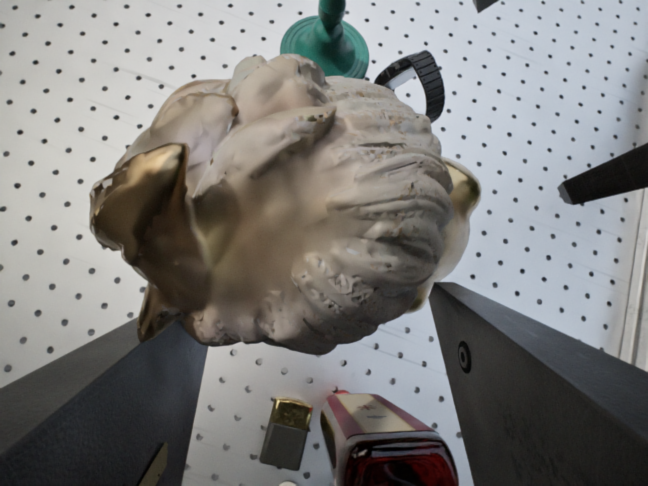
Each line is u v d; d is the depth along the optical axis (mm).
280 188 66
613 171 78
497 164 399
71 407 53
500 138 406
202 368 109
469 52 426
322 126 67
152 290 67
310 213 68
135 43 383
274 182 65
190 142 66
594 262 386
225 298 71
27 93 359
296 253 69
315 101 72
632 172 75
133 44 383
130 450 68
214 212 66
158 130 68
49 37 374
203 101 65
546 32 445
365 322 88
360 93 83
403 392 337
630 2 470
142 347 74
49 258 329
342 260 70
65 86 365
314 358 335
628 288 384
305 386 329
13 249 327
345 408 227
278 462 304
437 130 400
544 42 441
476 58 426
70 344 316
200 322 75
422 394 339
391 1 430
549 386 58
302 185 67
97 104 365
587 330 369
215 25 398
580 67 439
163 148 53
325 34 357
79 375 60
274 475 312
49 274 326
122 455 66
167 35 389
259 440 316
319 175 68
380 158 73
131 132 362
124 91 371
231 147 64
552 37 444
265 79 67
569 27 451
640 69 448
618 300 380
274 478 311
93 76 370
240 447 313
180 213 60
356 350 341
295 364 332
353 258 70
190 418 99
